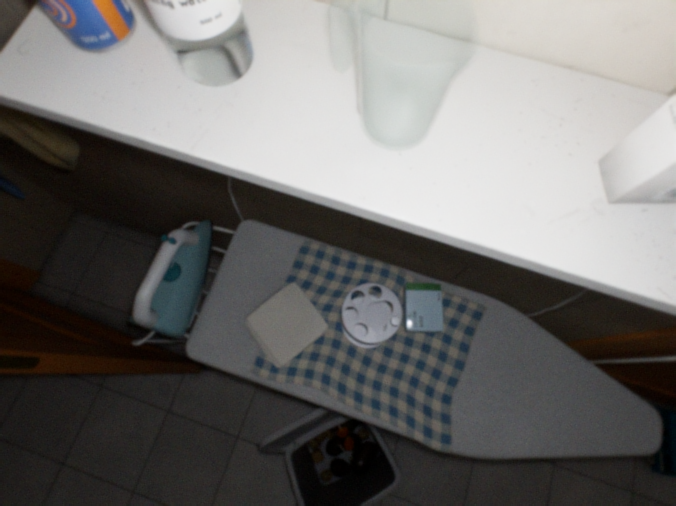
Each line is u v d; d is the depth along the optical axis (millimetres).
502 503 1498
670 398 1463
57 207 1740
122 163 980
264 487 1508
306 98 326
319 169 307
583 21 299
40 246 1718
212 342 825
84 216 1826
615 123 321
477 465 1535
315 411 991
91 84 329
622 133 319
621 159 283
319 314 834
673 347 894
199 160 316
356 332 829
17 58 336
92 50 335
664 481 1523
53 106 322
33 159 1232
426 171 307
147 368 1170
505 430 780
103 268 1755
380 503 1496
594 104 326
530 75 335
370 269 873
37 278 1739
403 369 812
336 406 791
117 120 319
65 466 1525
